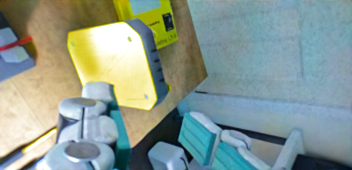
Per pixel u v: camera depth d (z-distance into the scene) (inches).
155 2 11.56
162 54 13.51
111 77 8.38
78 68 9.65
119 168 2.57
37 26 8.87
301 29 36.49
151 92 7.28
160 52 13.38
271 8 37.97
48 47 9.16
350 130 39.90
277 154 52.25
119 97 8.56
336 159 44.20
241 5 40.37
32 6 8.73
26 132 8.79
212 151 4.67
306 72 39.31
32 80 8.83
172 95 14.30
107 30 7.47
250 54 43.98
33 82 8.86
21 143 8.71
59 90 9.53
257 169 3.66
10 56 7.31
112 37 7.45
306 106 41.82
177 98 14.64
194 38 15.54
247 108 50.73
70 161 2.05
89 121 2.94
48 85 9.23
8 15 8.25
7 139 8.41
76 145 2.25
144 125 12.81
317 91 39.82
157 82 7.14
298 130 44.98
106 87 4.06
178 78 14.61
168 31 12.32
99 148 2.31
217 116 57.89
